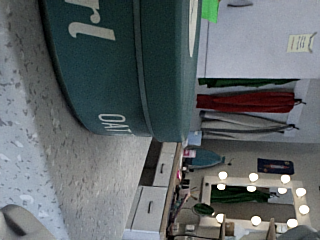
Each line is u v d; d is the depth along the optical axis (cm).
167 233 221.9
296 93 305.5
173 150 262.0
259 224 261.5
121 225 25.5
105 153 19.9
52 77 12.6
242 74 254.0
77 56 11.8
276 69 247.5
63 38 11.5
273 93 302.7
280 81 294.6
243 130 323.9
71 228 15.8
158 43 10.9
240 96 308.0
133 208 220.3
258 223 256.7
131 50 11.4
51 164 13.2
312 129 327.2
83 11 10.8
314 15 221.4
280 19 226.2
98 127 15.3
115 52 11.5
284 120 326.0
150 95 12.4
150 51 11.1
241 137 329.2
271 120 328.2
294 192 283.6
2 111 11.3
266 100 305.4
